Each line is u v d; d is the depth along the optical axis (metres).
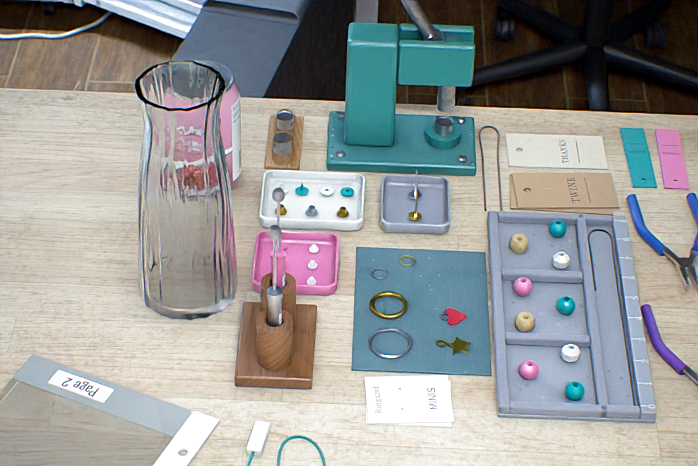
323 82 2.740
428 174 1.514
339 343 1.343
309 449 1.253
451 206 1.482
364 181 1.487
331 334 1.351
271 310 1.272
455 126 1.537
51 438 1.255
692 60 3.306
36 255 1.416
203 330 1.350
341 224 1.444
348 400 1.294
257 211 1.469
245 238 1.441
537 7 3.244
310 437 1.263
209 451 1.249
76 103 1.588
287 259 1.418
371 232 1.451
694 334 1.361
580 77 3.250
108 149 1.533
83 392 1.289
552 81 3.237
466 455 1.252
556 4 3.455
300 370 1.301
